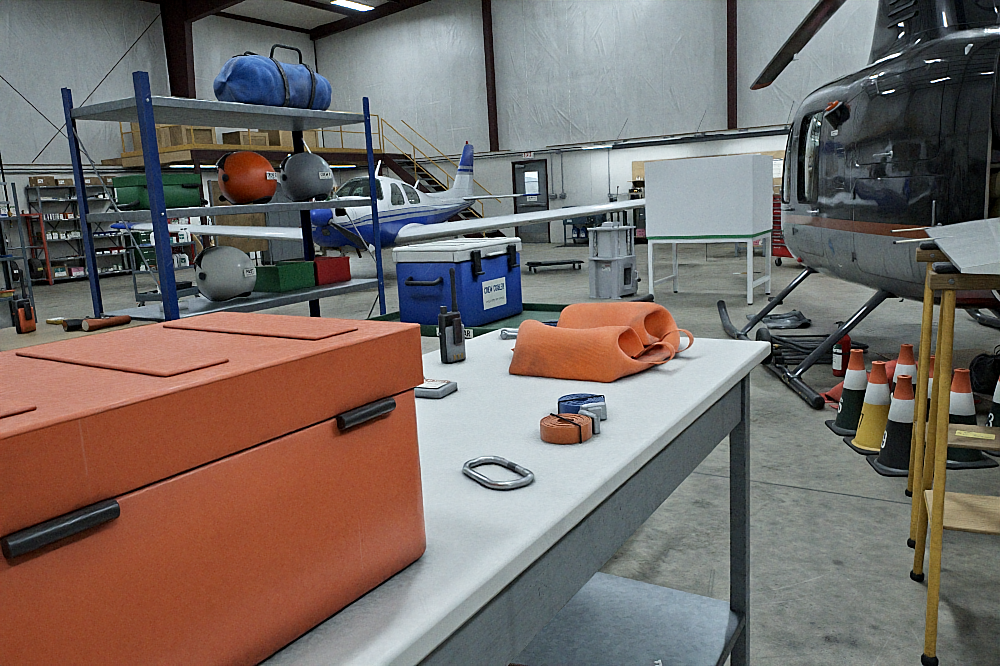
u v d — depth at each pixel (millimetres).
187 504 573
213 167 19330
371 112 22459
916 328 6422
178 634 573
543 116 19536
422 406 1426
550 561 1004
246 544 620
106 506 513
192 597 581
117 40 17914
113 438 524
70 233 15944
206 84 20003
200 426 580
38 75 16451
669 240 8454
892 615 2275
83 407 518
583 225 19181
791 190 6067
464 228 12075
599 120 18758
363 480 730
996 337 5913
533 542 858
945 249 2242
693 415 1336
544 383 1547
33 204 15690
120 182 2992
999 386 3528
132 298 12204
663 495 1369
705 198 8147
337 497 703
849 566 2574
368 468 735
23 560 479
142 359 657
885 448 3389
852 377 3886
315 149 18767
